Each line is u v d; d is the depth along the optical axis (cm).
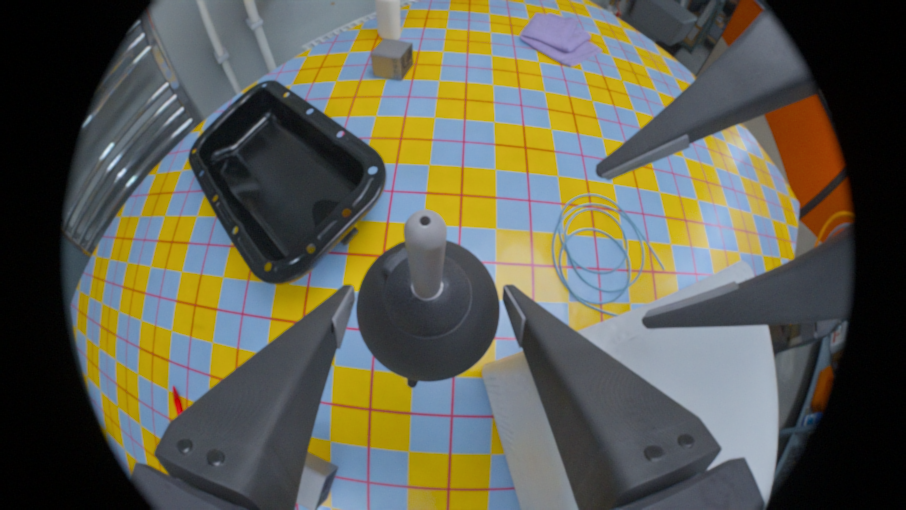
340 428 30.7
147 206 37.9
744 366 12.7
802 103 57.1
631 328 13.3
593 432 6.2
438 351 13.0
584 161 44.4
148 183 39.4
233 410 5.8
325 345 10.1
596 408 6.7
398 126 44.4
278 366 7.9
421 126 44.6
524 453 19.5
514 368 17.9
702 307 8.1
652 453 5.0
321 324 10.5
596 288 37.6
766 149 89.0
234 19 46.3
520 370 16.6
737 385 12.3
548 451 14.2
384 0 43.4
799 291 5.6
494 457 30.7
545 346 9.7
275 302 34.9
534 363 10.4
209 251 36.3
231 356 32.1
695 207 43.5
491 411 32.5
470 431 31.6
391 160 42.3
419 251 7.4
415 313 11.8
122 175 41.0
